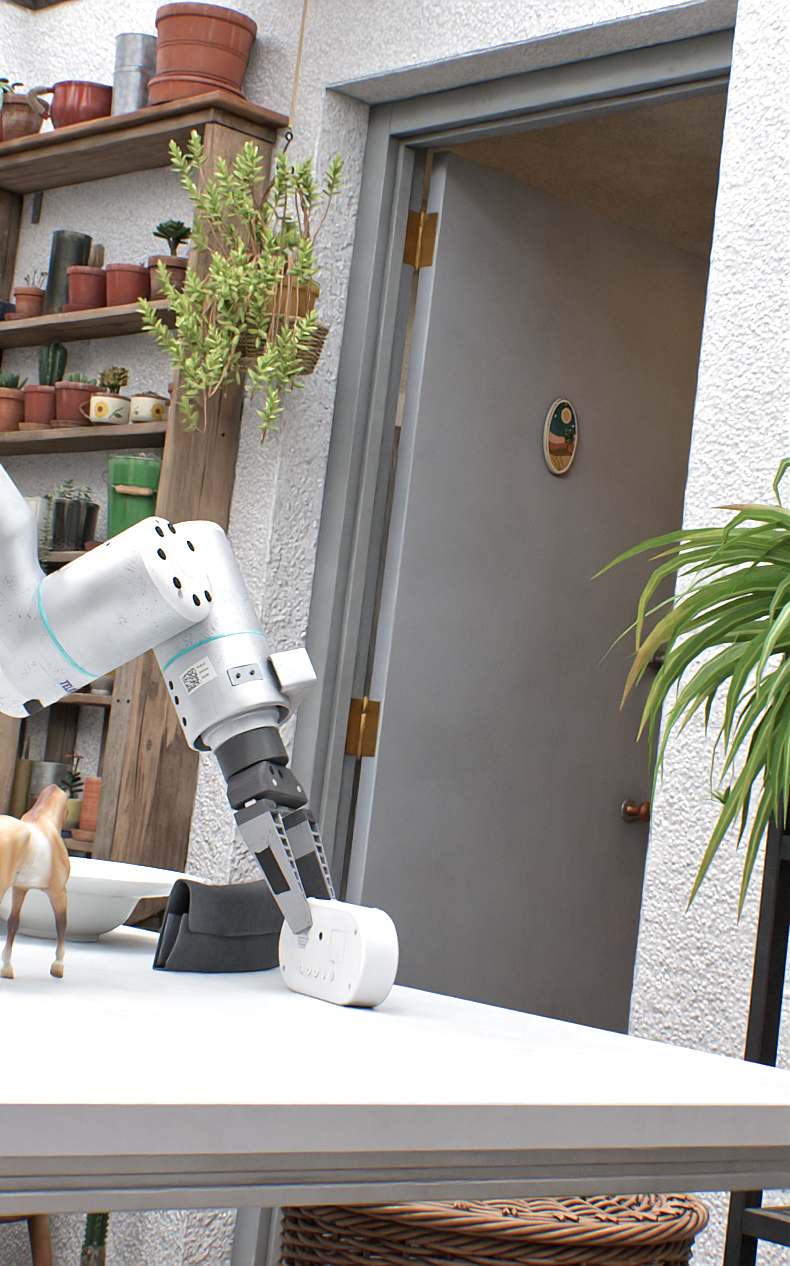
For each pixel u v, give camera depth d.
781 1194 2.721
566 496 3.965
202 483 3.647
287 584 3.638
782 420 2.888
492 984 3.857
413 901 3.712
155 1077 1.305
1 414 4.057
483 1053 1.632
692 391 4.218
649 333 4.121
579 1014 4.026
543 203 3.901
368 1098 1.321
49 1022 1.513
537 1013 3.943
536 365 3.899
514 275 3.852
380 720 3.649
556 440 3.931
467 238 3.766
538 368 3.903
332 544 3.646
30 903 2.174
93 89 3.955
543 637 3.930
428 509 3.714
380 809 3.651
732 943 2.828
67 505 3.834
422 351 3.701
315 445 3.671
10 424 4.059
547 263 3.913
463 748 3.790
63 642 1.946
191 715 1.989
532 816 3.921
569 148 4.327
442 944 3.765
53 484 4.078
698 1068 1.701
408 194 3.706
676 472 4.189
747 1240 2.305
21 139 4.024
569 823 3.993
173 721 3.617
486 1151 1.381
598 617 4.037
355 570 3.642
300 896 1.927
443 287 3.727
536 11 3.332
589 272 3.995
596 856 4.049
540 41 3.335
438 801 3.749
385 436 3.697
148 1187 1.229
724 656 2.312
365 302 3.672
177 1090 1.263
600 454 4.029
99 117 3.958
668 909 2.909
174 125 3.724
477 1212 2.195
